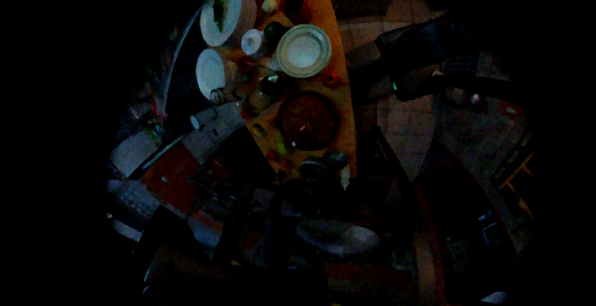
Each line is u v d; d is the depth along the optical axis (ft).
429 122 2.879
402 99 1.125
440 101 2.079
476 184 1.355
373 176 2.373
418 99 2.429
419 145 3.810
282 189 4.652
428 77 0.702
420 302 0.543
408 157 4.474
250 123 1.587
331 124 1.283
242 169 6.696
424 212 4.243
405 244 5.354
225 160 3.276
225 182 4.313
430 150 3.773
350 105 1.218
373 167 2.570
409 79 0.847
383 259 10.010
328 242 1.630
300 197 3.192
